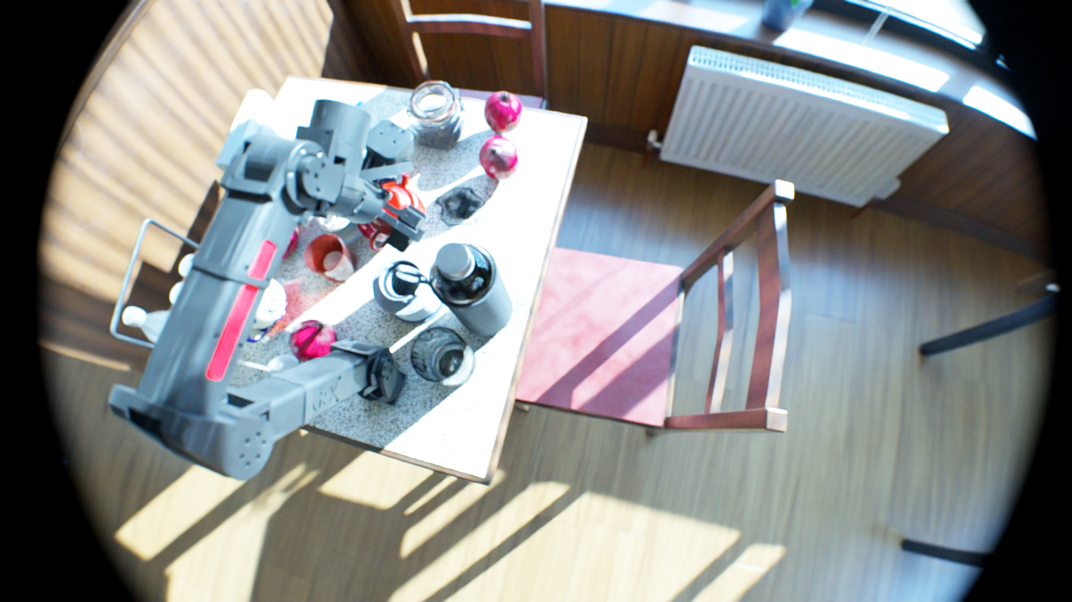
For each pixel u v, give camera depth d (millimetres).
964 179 1302
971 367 1391
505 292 657
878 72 1055
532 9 1001
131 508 1369
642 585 1260
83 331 757
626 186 1654
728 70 1113
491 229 806
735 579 1250
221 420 337
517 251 791
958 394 1368
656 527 1308
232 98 1004
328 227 767
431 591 1278
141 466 1415
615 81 1402
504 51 1400
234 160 367
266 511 1362
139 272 872
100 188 736
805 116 1167
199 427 307
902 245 1538
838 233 1562
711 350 1459
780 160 1370
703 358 1453
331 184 418
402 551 1316
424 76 1246
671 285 1050
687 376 1438
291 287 790
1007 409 1336
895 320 1457
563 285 1061
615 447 1383
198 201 988
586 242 1594
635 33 1209
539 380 996
